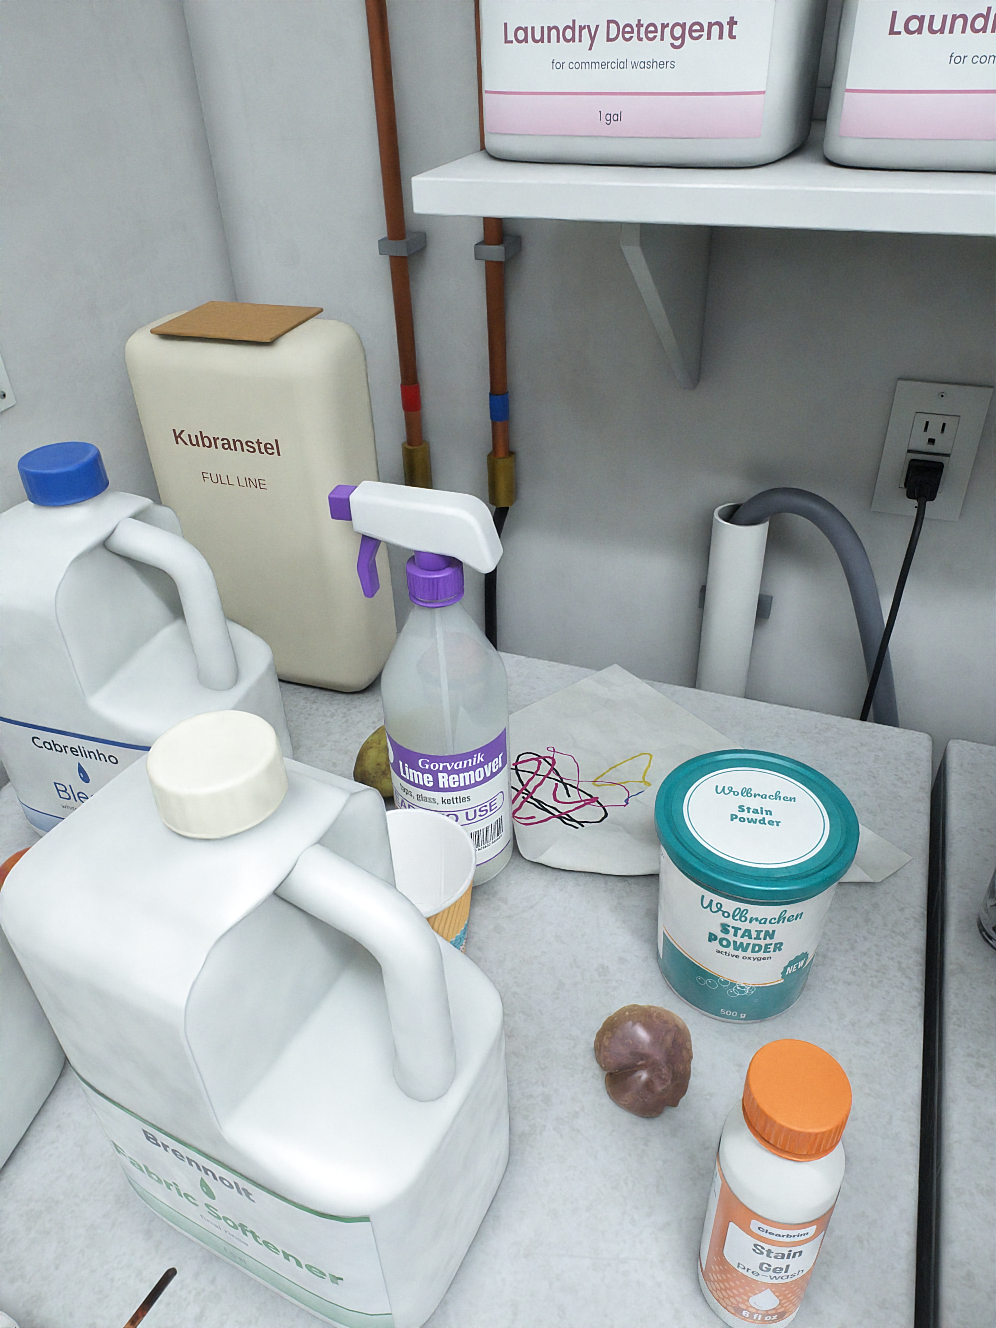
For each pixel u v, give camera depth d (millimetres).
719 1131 515
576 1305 449
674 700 824
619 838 673
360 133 822
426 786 603
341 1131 377
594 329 842
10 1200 498
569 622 1027
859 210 474
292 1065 389
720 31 490
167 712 608
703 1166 500
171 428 731
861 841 682
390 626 849
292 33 797
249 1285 461
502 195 533
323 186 860
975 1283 451
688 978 562
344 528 744
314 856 353
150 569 631
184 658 646
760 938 516
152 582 635
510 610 1047
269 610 804
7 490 739
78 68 729
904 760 751
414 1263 405
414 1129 385
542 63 534
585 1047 558
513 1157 507
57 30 706
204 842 343
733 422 842
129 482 862
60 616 562
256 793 337
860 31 479
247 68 826
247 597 804
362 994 419
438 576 541
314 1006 403
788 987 552
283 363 671
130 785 404
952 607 862
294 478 719
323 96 816
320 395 681
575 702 826
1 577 569
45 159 717
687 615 968
